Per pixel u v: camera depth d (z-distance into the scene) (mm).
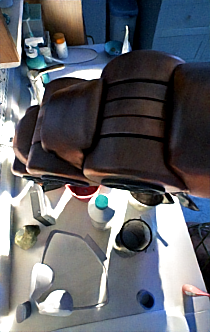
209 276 1155
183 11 1647
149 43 1920
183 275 569
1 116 679
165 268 576
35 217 509
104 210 467
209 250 1216
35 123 199
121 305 535
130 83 125
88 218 633
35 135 172
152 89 122
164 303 539
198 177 113
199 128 103
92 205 482
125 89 125
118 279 562
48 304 477
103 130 127
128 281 560
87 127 128
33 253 586
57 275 563
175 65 128
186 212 1518
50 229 616
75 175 158
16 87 818
